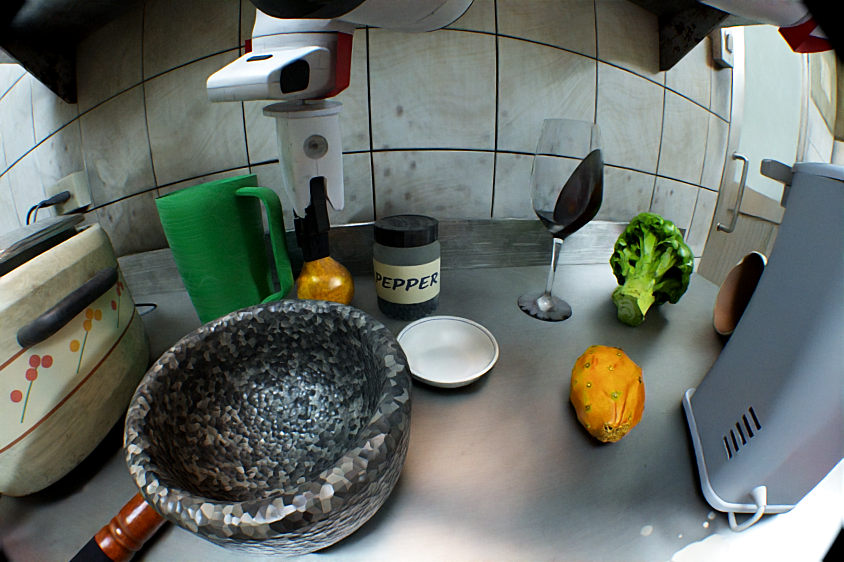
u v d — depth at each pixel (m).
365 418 0.173
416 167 0.423
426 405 0.240
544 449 0.191
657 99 0.375
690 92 0.361
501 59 0.346
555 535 0.131
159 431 0.106
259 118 0.352
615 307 0.369
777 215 0.552
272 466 0.154
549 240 0.480
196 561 0.103
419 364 0.278
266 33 0.140
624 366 0.185
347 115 0.372
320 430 0.181
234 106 0.334
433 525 0.147
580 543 0.122
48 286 0.105
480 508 0.156
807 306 0.069
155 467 0.078
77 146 0.279
